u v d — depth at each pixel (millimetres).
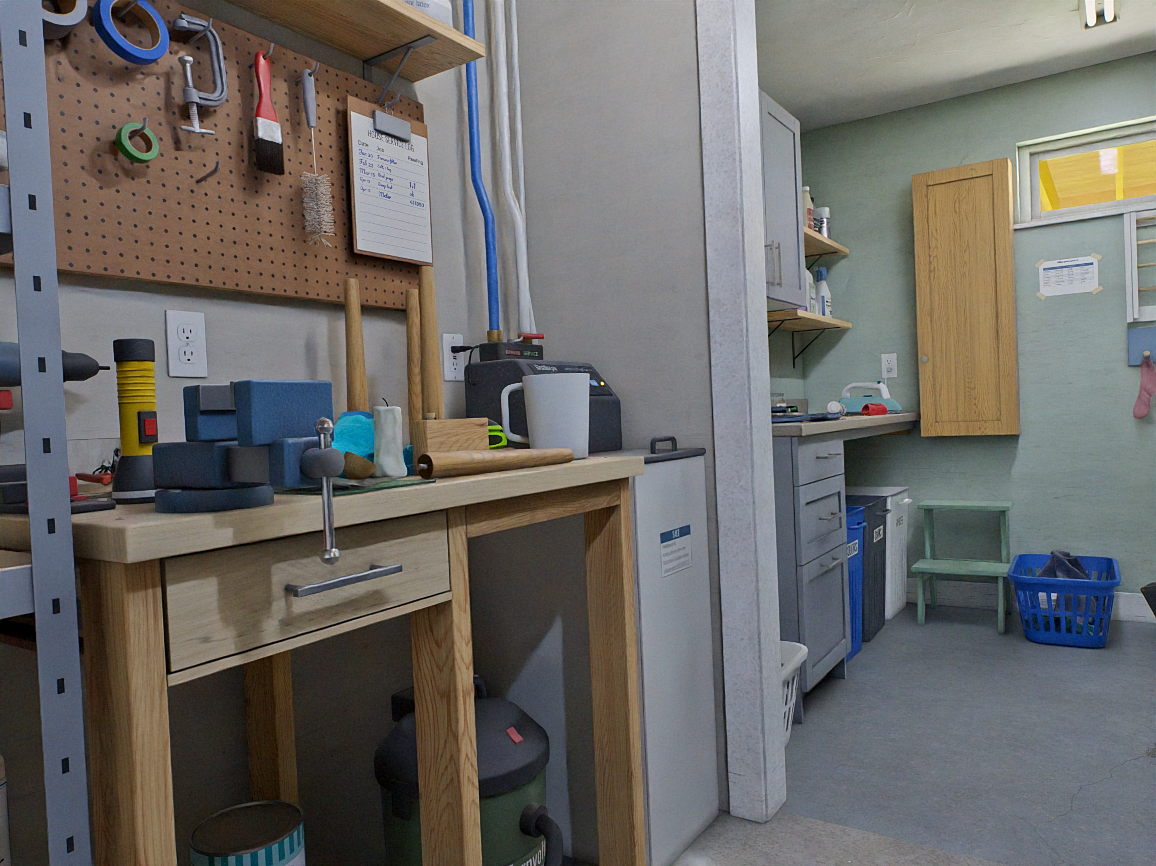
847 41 3103
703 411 1951
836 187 4034
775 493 2488
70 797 777
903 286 3881
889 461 3950
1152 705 2498
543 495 1370
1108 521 3466
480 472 1287
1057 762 2140
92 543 804
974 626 3451
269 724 1433
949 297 3645
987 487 3717
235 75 1481
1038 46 3224
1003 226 3508
